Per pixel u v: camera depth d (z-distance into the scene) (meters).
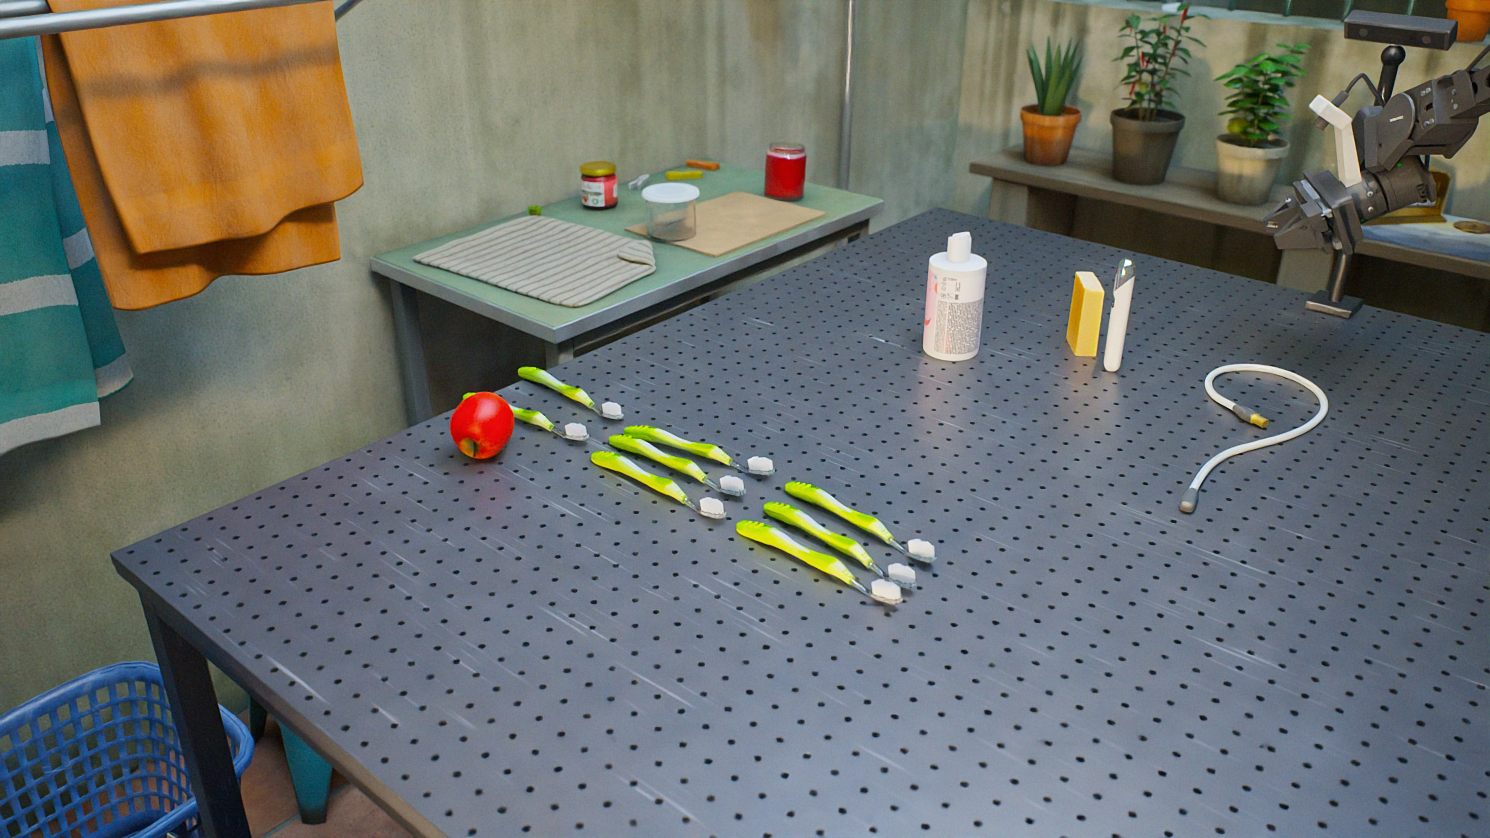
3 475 1.568
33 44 1.330
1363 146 1.372
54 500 1.630
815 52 2.641
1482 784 0.821
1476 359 1.466
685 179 2.294
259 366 1.810
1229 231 2.824
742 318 1.581
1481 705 0.894
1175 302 1.640
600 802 0.804
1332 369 1.439
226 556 1.070
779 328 1.550
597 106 2.188
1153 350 1.489
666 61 2.291
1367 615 0.995
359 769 0.841
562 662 0.937
